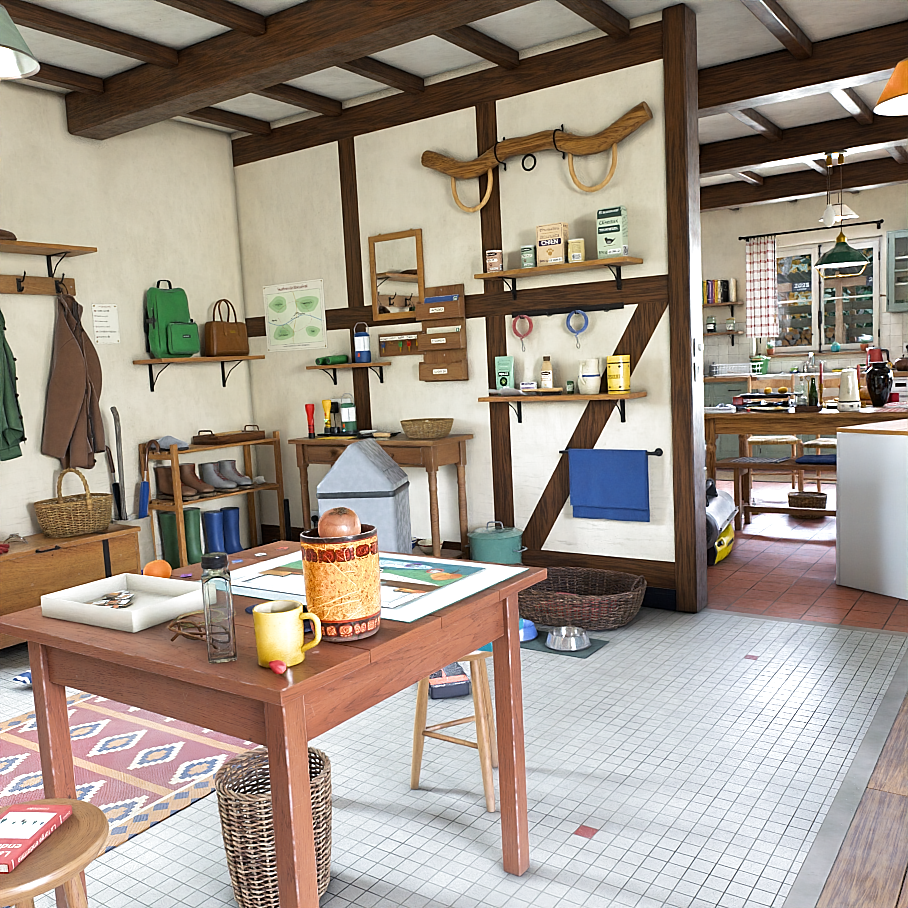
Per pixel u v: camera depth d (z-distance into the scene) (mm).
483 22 3784
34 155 4315
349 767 2630
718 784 2412
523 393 4197
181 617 1740
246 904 1928
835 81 4234
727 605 4082
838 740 2640
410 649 1684
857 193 8245
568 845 2150
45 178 4364
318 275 5058
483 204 4304
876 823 2176
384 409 4898
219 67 3775
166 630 1662
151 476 4912
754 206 8791
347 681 1535
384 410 4899
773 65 4357
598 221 3893
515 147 4131
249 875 1902
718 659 3380
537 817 2288
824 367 8528
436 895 1976
